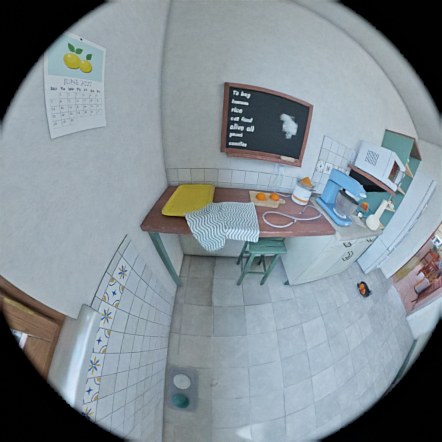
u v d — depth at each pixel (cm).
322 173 81.1
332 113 49.9
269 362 55.3
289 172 83.7
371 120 39.5
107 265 30.9
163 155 75.5
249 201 78.0
